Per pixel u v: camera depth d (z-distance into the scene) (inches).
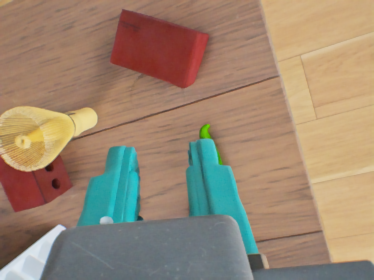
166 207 16.18
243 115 14.17
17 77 16.47
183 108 14.75
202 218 2.34
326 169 42.59
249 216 15.23
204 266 1.98
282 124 13.86
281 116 13.79
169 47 12.26
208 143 5.71
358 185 42.09
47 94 16.29
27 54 16.02
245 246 3.72
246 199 15.06
